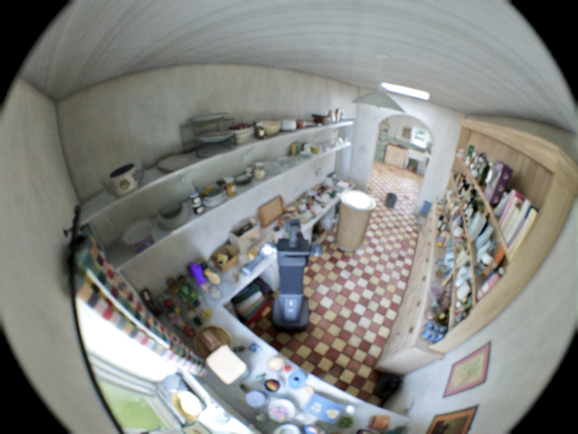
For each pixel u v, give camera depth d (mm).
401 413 837
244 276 1963
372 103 927
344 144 3311
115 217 1084
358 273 2929
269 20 505
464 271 1196
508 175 752
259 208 2485
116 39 262
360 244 3326
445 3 125
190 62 1038
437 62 613
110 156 909
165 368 755
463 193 1771
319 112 2818
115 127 857
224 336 1393
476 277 893
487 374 354
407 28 378
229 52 977
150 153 1176
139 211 1257
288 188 2932
